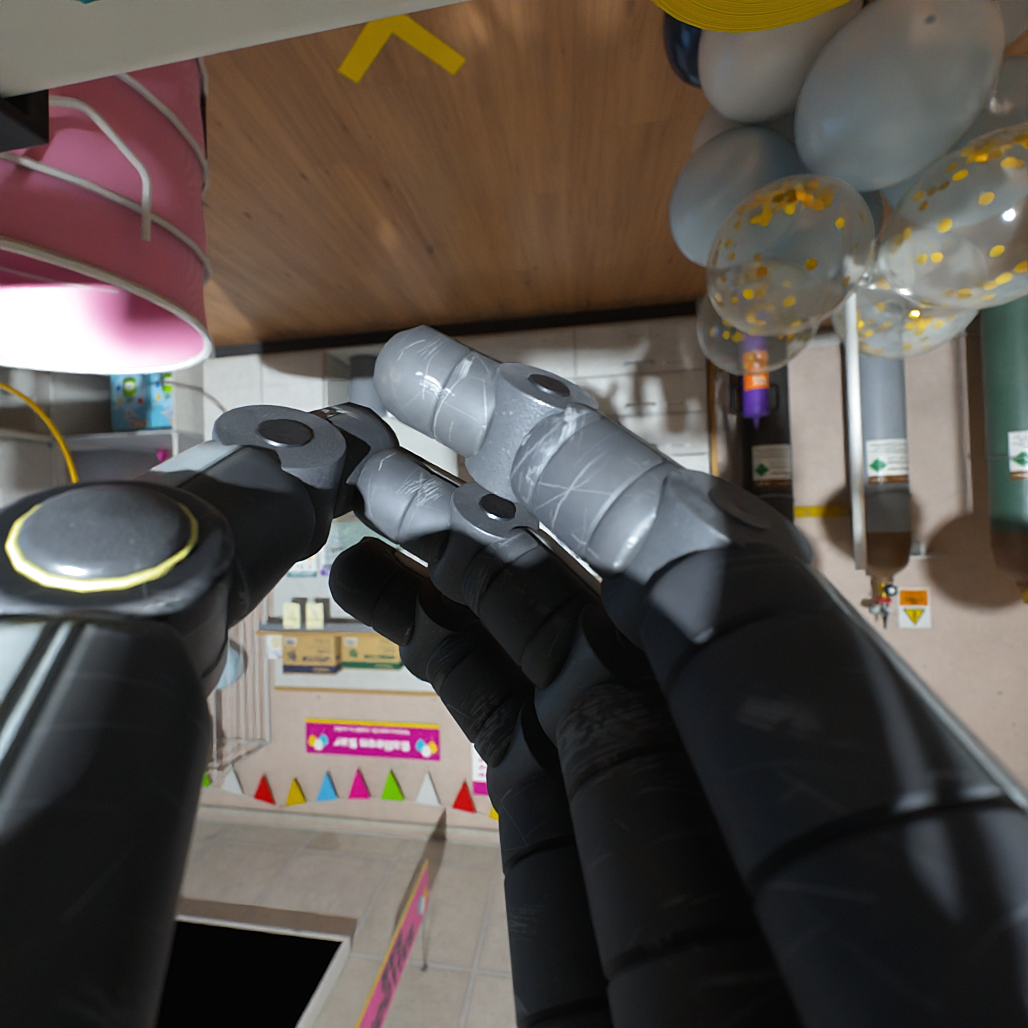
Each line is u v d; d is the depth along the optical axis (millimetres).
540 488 84
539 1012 71
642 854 60
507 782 103
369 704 3043
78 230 463
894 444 2287
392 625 122
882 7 527
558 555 101
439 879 2629
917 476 2547
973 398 2509
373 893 2545
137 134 518
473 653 113
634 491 74
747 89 663
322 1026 1890
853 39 542
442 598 123
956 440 2519
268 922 2382
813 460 2632
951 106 524
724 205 721
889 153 564
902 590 2548
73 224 460
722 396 2715
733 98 684
